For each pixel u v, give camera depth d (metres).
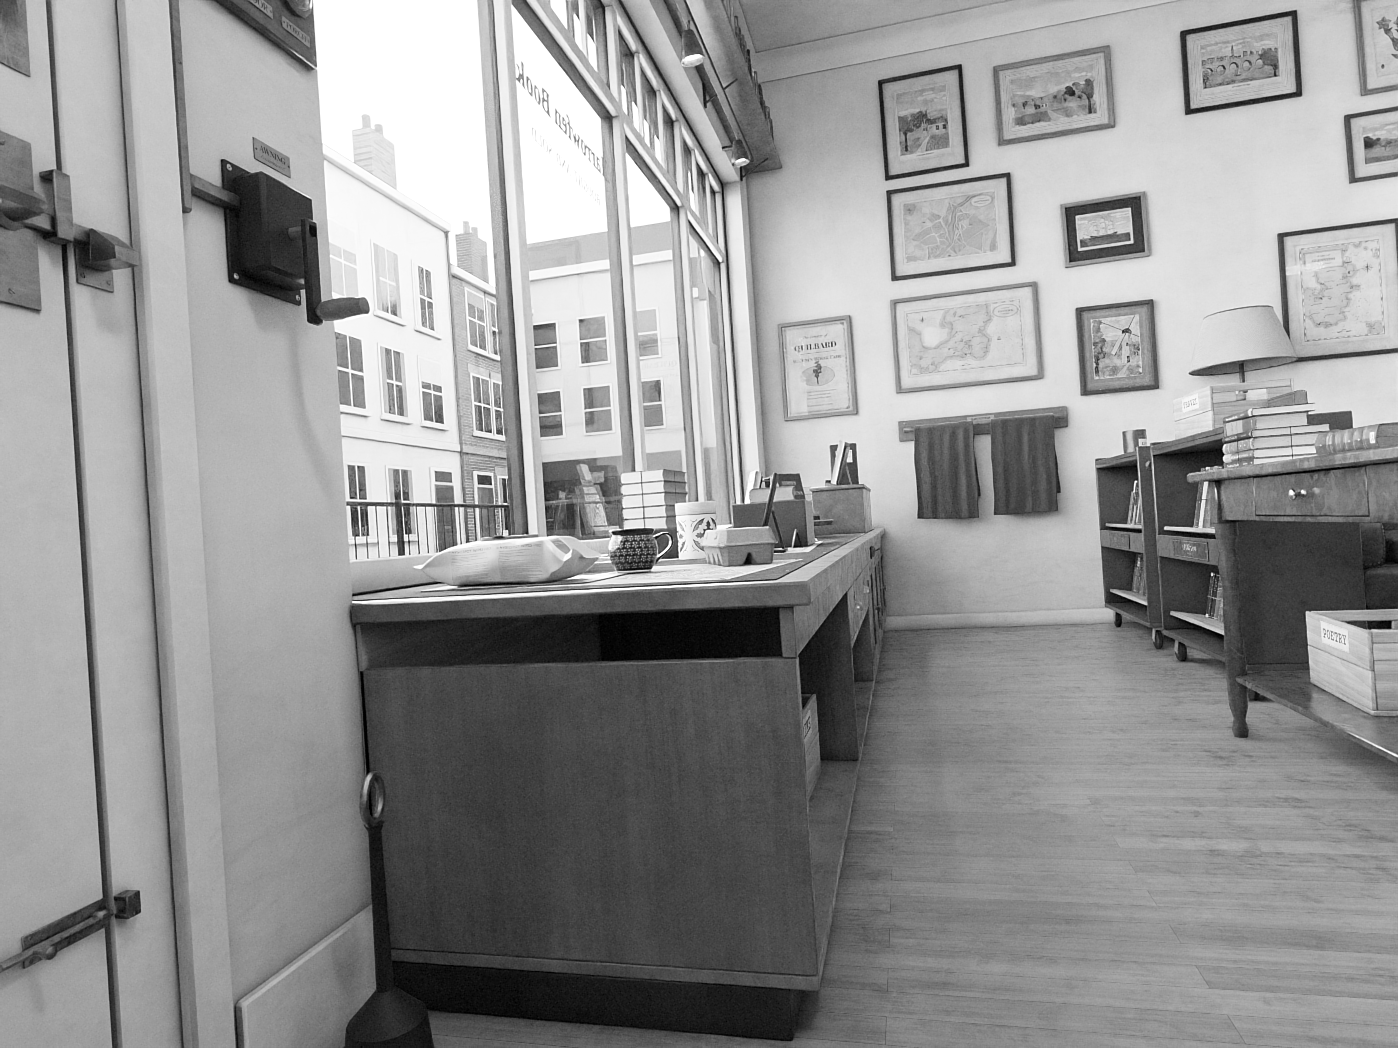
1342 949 1.261
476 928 1.239
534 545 1.376
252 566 1.093
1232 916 1.380
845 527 3.969
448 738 1.246
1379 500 1.574
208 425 1.038
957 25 4.880
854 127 5.078
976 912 1.452
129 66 0.949
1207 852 1.632
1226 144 4.591
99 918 0.854
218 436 1.052
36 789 0.813
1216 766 2.141
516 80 2.262
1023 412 4.846
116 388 0.925
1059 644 4.148
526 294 2.234
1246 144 4.568
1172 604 3.563
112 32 0.949
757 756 1.132
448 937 1.250
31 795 0.808
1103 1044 1.078
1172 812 1.851
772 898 1.130
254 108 1.151
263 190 1.091
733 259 5.016
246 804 1.057
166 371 0.965
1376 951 1.249
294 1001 1.092
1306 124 4.497
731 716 1.140
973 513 4.840
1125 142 4.714
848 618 2.094
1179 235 4.653
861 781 2.212
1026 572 4.869
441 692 1.248
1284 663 2.713
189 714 0.964
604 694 1.185
